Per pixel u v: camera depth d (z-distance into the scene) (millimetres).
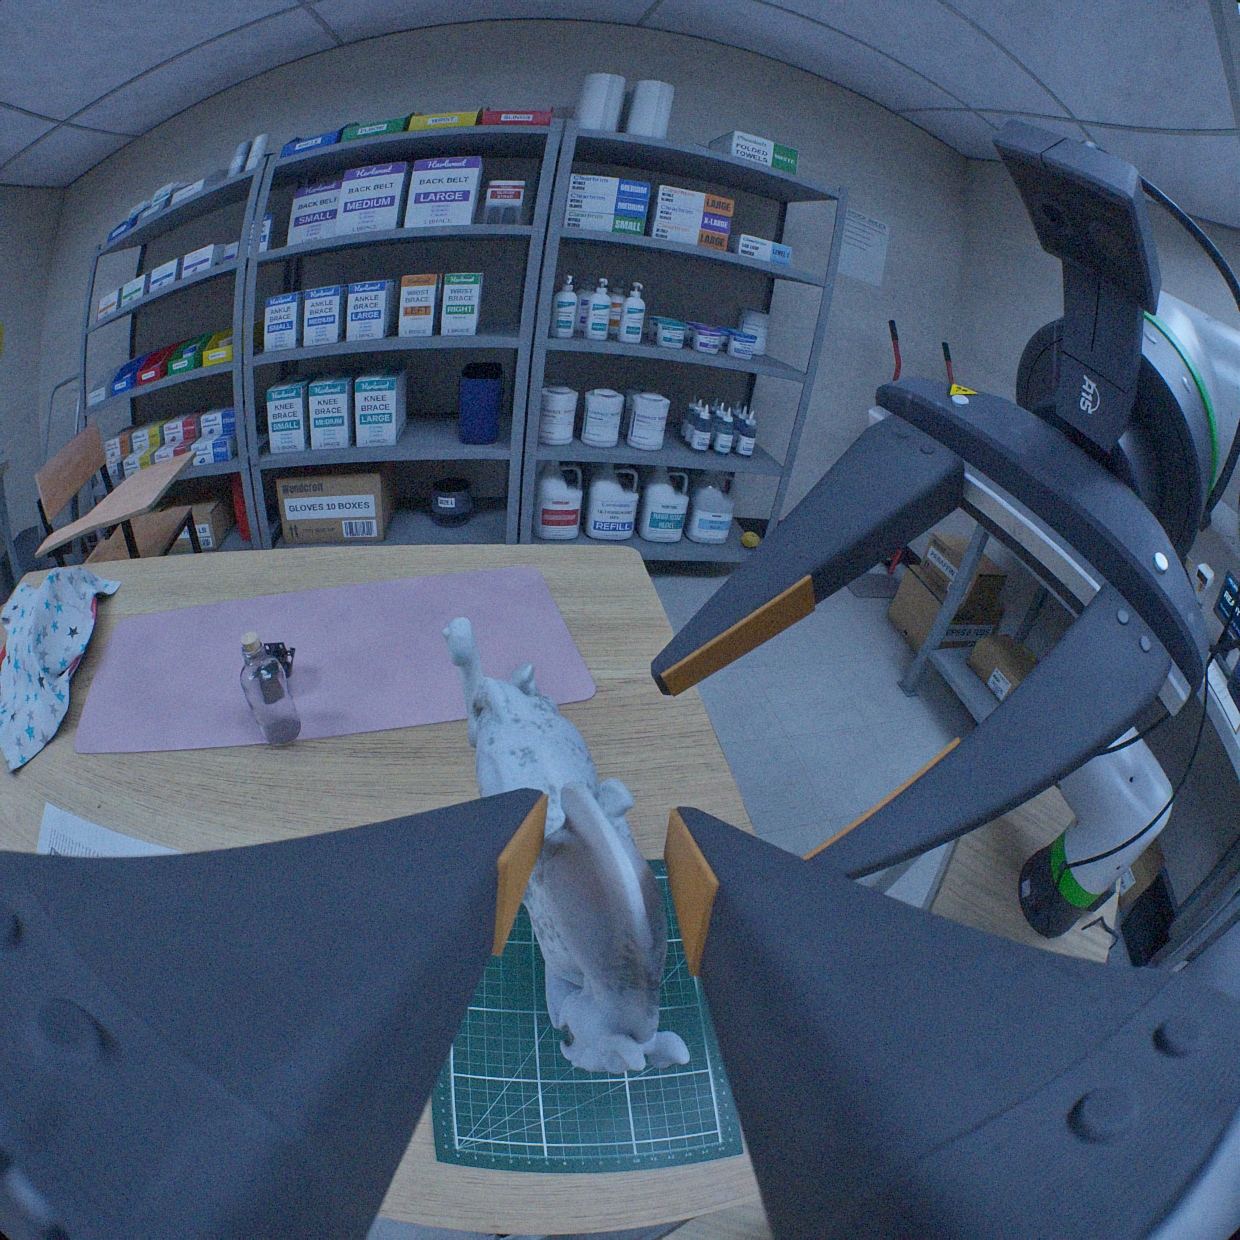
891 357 2100
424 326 1398
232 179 796
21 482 1095
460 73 1039
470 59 992
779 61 1097
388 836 55
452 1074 210
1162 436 85
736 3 614
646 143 1104
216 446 1399
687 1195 145
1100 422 91
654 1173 163
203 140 738
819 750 1500
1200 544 819
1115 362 75
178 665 422
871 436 147
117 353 1262
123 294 877
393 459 1578
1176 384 70
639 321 1517
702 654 130
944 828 84
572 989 110
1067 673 86
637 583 655
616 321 1680
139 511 806
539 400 1567
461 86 1092
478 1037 236
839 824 1285
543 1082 217
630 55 1093
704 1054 241
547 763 120
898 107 1153
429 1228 279
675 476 2310
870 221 1670
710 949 54
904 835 87
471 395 1557
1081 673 84
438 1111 184
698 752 454
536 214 1210
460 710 454
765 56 1080
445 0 543
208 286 1314
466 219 1216
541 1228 110
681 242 1332
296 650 476
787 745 1505
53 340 918
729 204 1303
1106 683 79
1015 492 121
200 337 1318
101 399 1069
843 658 1878
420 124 933
